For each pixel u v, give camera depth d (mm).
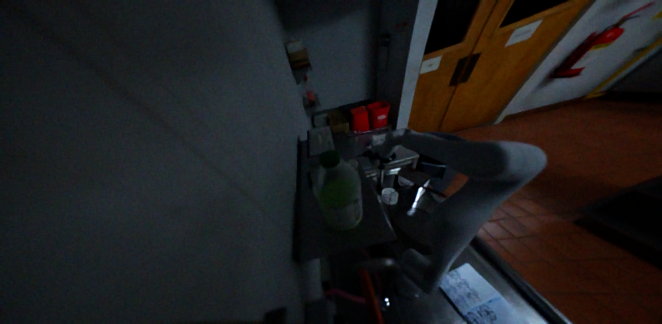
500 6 1737
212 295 159
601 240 1463
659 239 1317
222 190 196
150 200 128
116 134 122
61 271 95
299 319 333
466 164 344
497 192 357
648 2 2007
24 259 89
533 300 634
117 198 114
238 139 258
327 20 1666
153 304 121
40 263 91
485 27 1820
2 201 88
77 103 113
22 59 105
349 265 799
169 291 129
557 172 1928
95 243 104
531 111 2678
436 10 5614
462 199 395
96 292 102
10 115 96
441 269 437
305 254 393
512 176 312
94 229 104
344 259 823
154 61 165
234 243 196
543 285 1296
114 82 132
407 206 979
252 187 263
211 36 272
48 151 100
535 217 1617
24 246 90
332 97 2185
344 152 689
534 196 1759
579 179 1841
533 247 1453
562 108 2721
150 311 119
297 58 1288
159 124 149
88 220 103
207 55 244
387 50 1648
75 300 97
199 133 186
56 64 113
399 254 796
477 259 741
